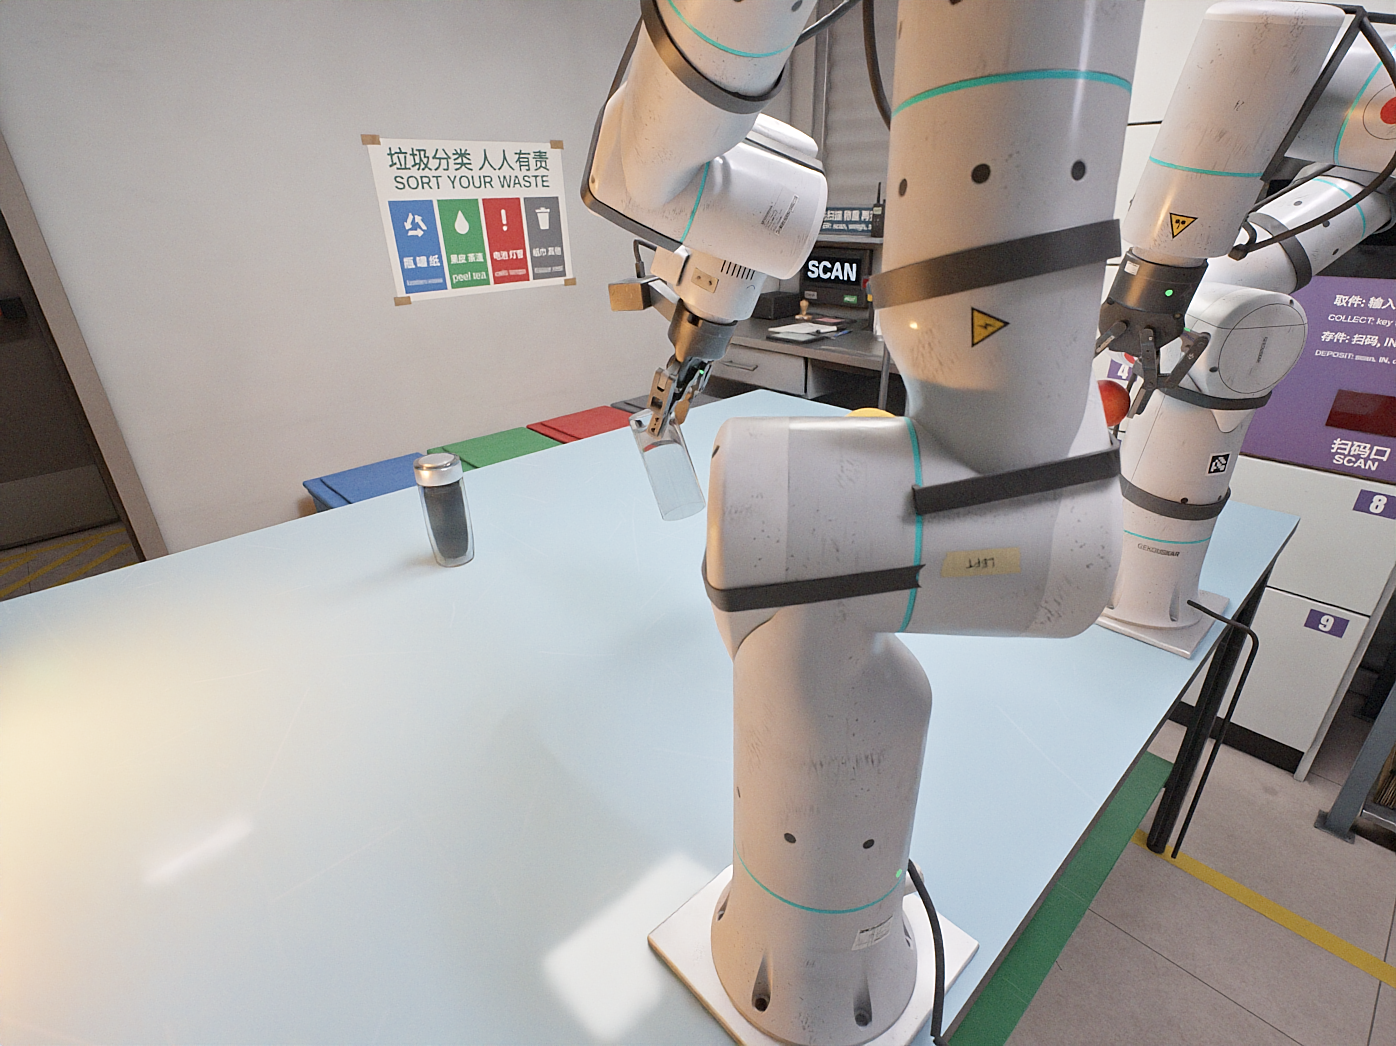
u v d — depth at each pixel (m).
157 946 0.566
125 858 0.643
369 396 2.044
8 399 2.965
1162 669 0.859
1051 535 0.324
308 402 1.938
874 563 0.336
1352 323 1.418
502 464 1.563
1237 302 0.757
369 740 0.776
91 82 1.469
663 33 0.460
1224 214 0.626
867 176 2.709
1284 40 0.548
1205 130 0.598
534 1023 0.507
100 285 1.575
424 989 0.531
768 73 0.480
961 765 0.724
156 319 1.660
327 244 1.853
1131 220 0.676
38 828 0.676
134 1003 0.526
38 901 0.605
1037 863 0.618
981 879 0.605
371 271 1.946
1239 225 0.639
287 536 1.252
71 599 1.068
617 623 0.976
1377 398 1.423
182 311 1.689
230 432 1.833
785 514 0.338
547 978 0.536
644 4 0.464
